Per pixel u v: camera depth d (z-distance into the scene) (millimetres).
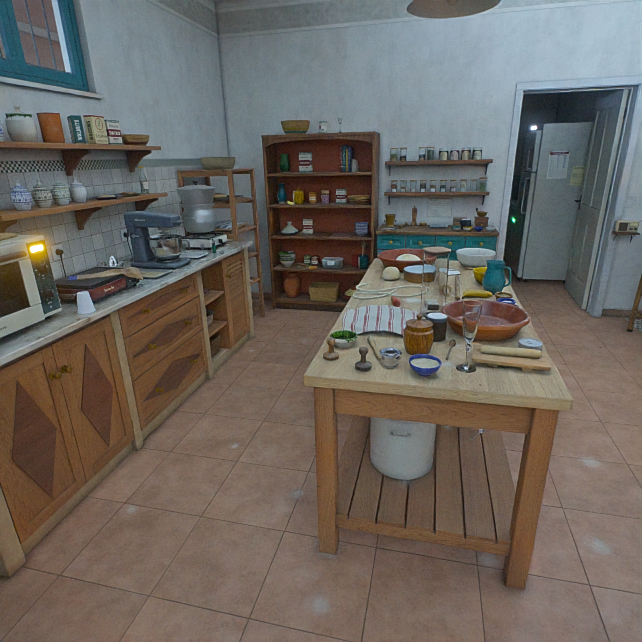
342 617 1584
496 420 1479
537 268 5523
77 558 1846
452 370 1533
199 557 1837
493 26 3788
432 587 1686
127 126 3149
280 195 4521
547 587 1676
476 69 3923
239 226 4086
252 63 4337
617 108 4019
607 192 4191
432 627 1544
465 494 1864
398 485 1924
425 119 4154
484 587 1682
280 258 4714
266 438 2610
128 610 1626
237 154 4681
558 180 5138
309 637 1521
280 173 4411
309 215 4717
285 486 2224
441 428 2318
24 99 2358
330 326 4315
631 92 3826
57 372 1932
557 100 6723
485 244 4007
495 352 1565
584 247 4740
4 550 1732
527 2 3676
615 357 3530
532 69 3828
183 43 3759
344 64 4153
